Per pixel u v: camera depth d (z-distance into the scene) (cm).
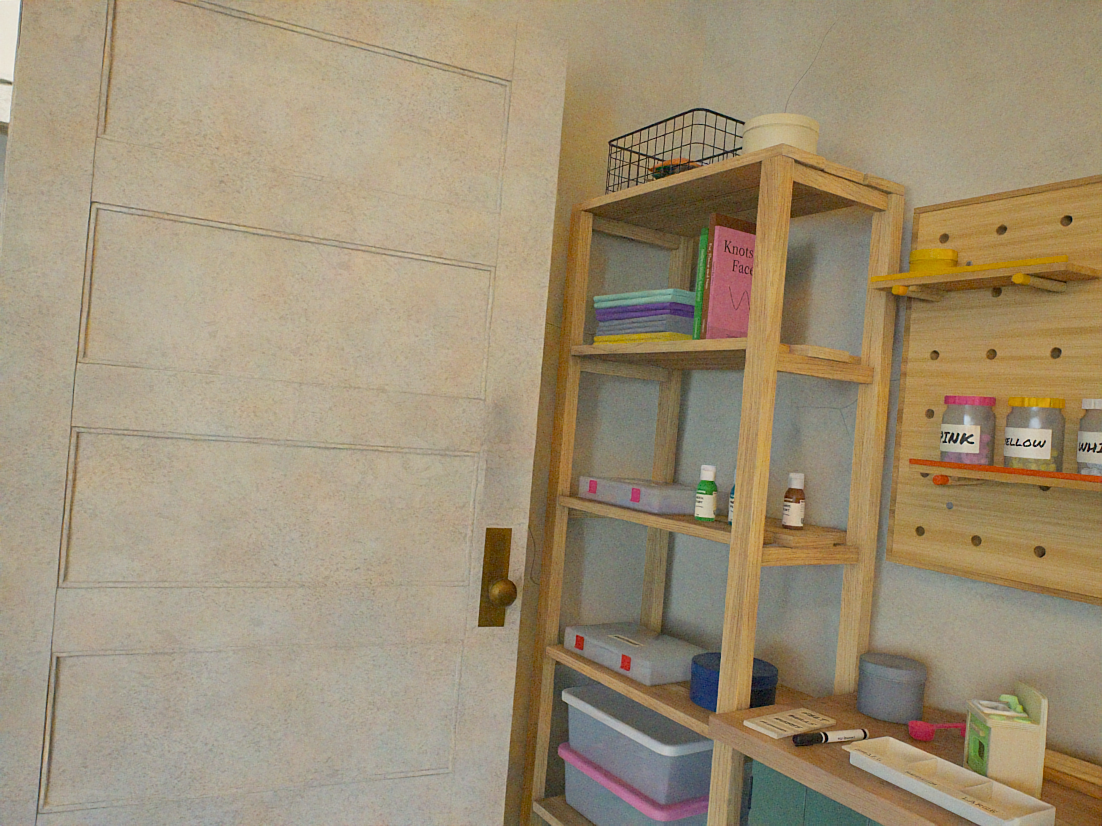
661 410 201.4
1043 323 133.7
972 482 137.9
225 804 145.6
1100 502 125.0
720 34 206.7
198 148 141.8
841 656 154.6
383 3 152.7
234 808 146.2
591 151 194.6
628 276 201.7
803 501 153.6
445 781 161.9
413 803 159.4
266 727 149.0
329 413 150.9
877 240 154.7
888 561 157.8
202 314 142.8
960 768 110.8
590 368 188.2
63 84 132.5
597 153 195.5
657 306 166.7
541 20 186.2
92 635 136.5
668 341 157.1
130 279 138.2
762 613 182.2
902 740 127.4
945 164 154.1
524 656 190.4
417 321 158.1
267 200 145.5
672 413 199.9
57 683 135.5
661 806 158.3
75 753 136.9
